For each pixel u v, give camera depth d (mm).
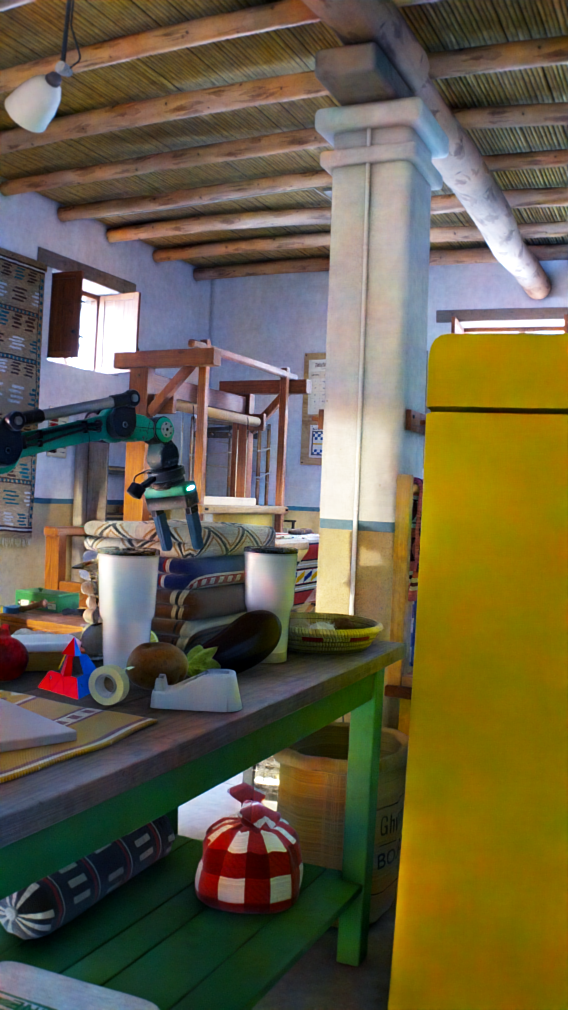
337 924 2054
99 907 1687
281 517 5112
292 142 4359
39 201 5509
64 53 1997
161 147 4708
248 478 5297
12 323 5334
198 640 1684
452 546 1437
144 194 5518
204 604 1699
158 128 4443
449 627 1437
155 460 1359
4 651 1317
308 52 3573
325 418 3121
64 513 5951
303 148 4377
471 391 1427
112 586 1399
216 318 7563
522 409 1416
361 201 3050
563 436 1375
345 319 3081
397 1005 1458
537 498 1389
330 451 3109
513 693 1399
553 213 5465
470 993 1413
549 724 1378
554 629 1378
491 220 4660
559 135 4252
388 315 3015
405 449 3048
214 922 1654
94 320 6465
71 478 6002
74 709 1180
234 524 2009
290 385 5148
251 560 1611
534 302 6443
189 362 4176
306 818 2064
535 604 1389
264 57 3640
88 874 1634
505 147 4466
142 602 1409
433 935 1438
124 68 3757
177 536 1678
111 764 962
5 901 1521
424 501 1461
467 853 1421
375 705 1849
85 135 4266
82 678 1290
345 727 2363
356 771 1864
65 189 5426
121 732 1079
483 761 1414
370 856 1882
